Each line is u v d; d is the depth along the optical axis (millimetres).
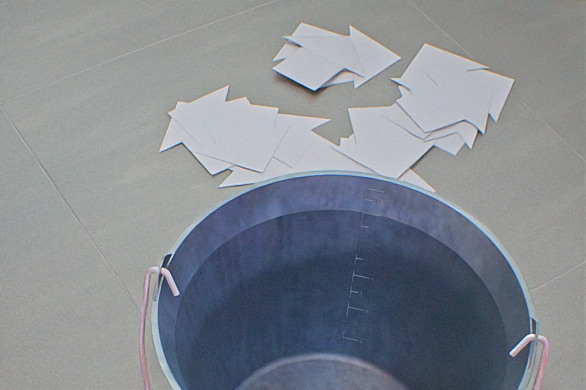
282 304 1083
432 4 1512
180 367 923
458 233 969
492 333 956
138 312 1183
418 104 1375
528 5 1522
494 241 942
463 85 1402
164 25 1468
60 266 1218
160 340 874
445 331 1036
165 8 1491
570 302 1204
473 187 1302
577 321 1189
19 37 1451
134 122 1354
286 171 1306
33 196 1279
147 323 1175
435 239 989
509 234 1260
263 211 989
